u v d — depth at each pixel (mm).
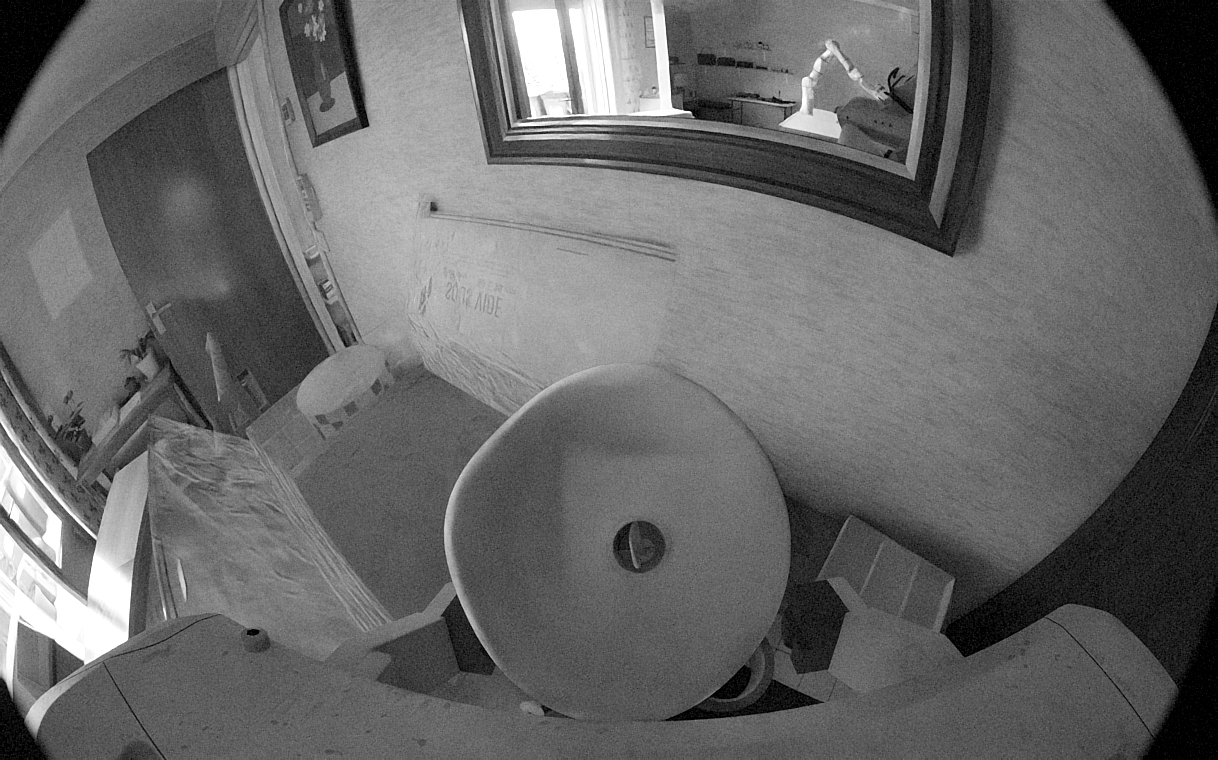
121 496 888
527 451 97
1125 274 104
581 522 105
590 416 99
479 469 87
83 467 819
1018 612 276
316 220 990
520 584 92
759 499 96
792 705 335
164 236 1008
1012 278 211
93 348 921
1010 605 304
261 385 1782
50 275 506
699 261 428
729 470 100
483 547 86
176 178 929
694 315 479
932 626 327
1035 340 217
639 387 94
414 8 364
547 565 100
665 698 69
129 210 775
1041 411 239
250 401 732
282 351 1825
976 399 295
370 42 447
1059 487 244
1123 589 98
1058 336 195
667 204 405
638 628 91
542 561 100
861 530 436
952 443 339
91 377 941
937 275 266
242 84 964
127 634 497
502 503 93
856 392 397
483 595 81
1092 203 108
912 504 420
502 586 87
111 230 724
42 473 567
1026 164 146
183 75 749
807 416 461
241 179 1229
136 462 1032
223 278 1379
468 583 79
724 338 473
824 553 465
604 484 108
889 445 402
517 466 96
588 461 107
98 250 784
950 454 347
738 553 94
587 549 102
